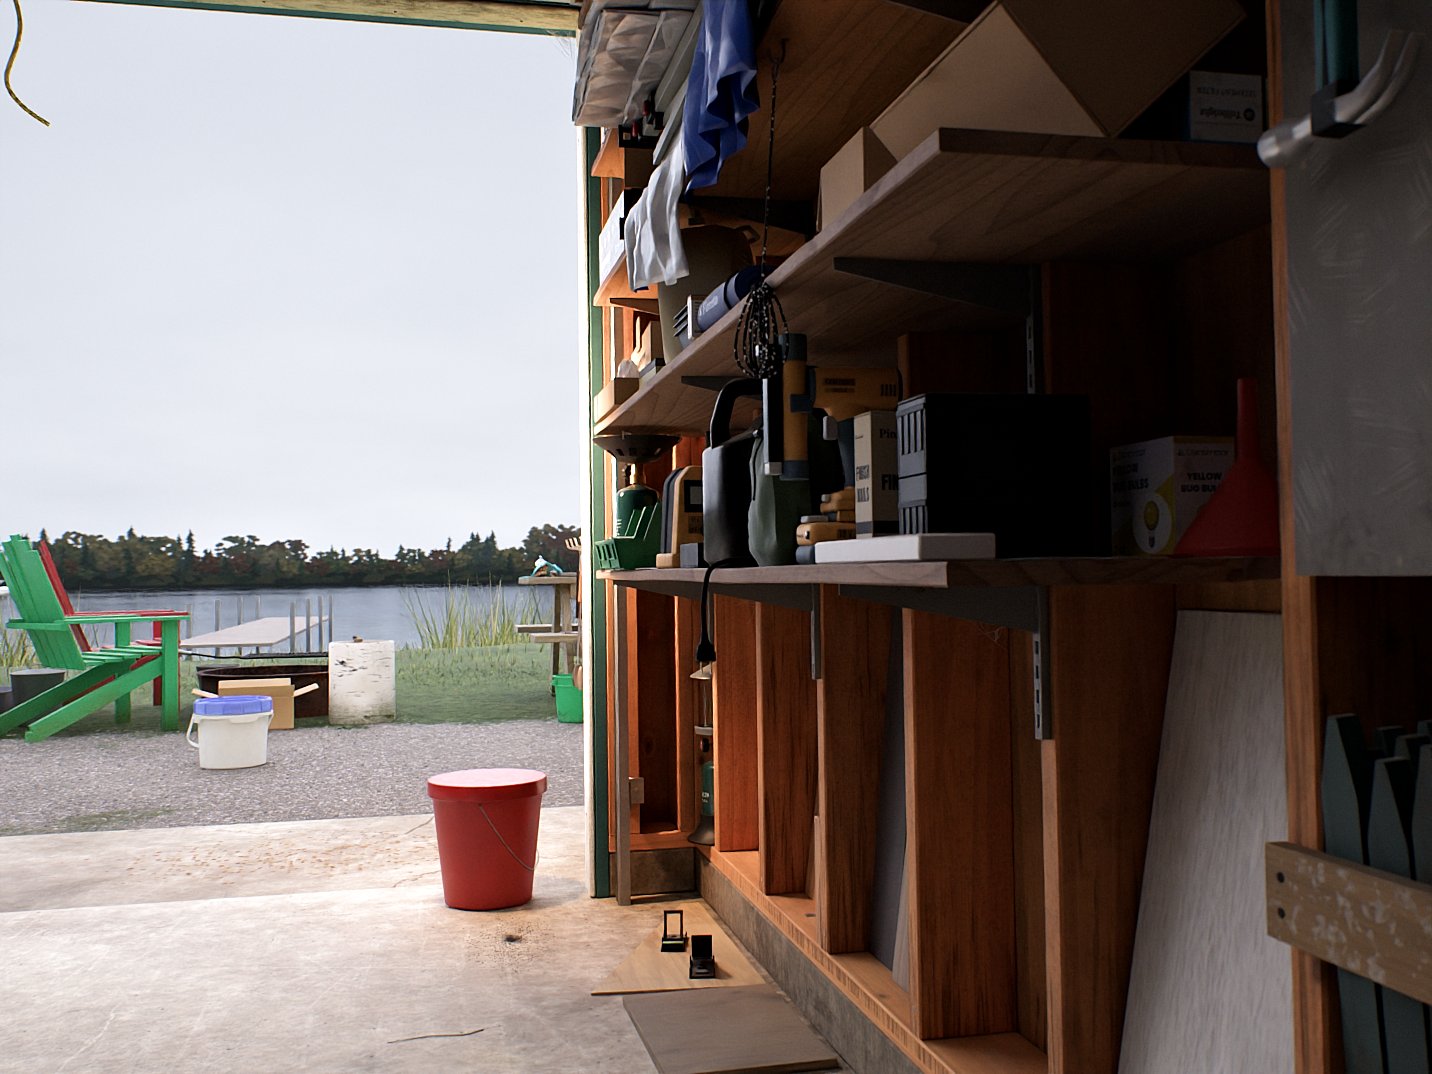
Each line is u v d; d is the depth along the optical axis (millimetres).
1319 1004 959
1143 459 1287
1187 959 1261
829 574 1278
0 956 2707
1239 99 1085
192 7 3152
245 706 5323
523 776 3126
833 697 2150
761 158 1956
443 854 3050
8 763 5579
